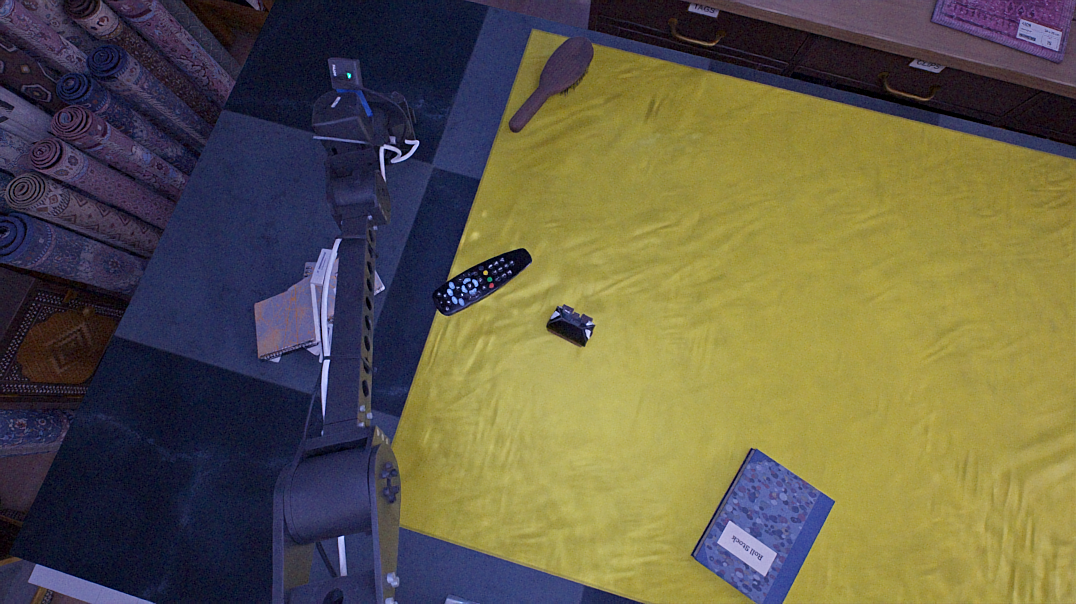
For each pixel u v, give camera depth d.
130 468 0.835
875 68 1.034
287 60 1.013
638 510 0.818
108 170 1.341
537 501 0.822
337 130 0.616
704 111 0.984
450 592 0.792
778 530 0.790
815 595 0.789
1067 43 0.937
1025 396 0.858
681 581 0.794
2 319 1.218
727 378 0.866
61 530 0.814
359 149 0.644
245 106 0.990
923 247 0.920
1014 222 0.930
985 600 0.787
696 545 0.804
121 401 0.860
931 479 0.828
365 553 0.805
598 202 0.941
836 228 0.928
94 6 1.230
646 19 1.090
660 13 1.063
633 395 0.860
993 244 0.921
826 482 0.827
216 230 0.931
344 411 0.448
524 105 0.928
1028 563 0.799
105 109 1.327
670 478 0.829
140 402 0.860
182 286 0.906
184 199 0.945
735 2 0.962
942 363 0.871
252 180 0.954
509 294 0.901
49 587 0.797
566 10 1.902
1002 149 0.964
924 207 0.937
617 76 1.002
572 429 0.847
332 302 0.851
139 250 1.545
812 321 0.889
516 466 0.834
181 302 0.900
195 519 0.817
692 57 1.013
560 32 1.027
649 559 0.802
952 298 0.898
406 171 0.957
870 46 0.965
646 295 0.900
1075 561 0.800
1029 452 0.838
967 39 0.939
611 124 0.978
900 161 0.959
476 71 1.007
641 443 0.842
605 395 0.860
